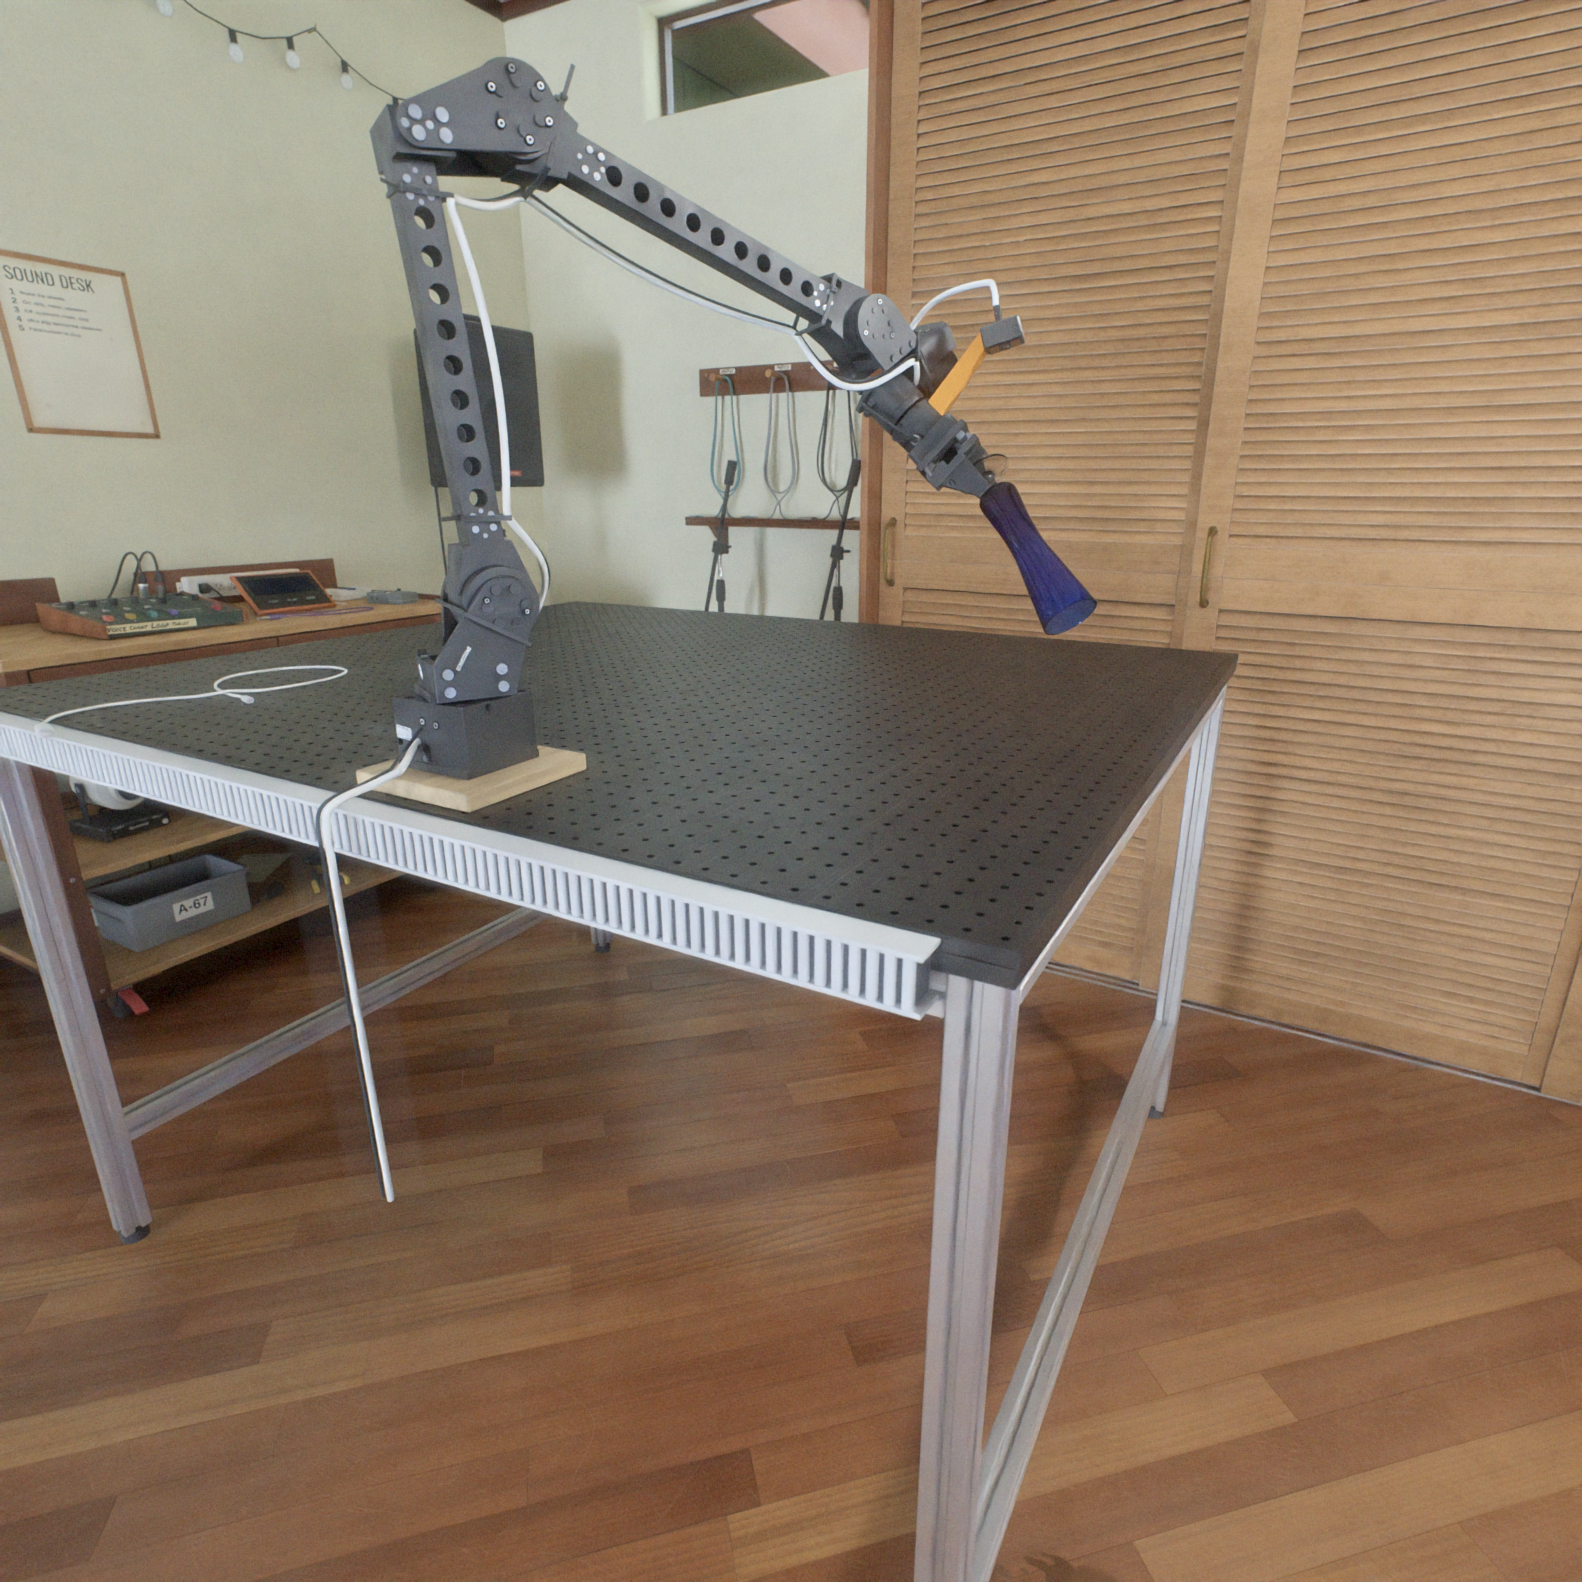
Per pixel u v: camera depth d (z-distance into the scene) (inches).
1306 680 76.82
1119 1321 55.15
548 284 136.08
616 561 143.78
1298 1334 54.38
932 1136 70.91
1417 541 70.85
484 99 28.79
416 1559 42.98
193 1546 43.65
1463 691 71.68
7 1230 61.85
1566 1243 61.18
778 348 120.99
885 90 80.51
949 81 78.86
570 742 40.80
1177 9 70.09
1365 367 69.55
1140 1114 59.76
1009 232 80.05
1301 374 71.45
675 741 40.97
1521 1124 72.37
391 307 120.44
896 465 90.29
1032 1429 39.80
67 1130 71.22
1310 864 80.77
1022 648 64.15
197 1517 44.82
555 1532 44.01
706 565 135.76
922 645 65.14
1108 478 81.21
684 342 127.57
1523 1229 62.23
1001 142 78.15
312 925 104.24
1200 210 72.70
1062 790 34.59
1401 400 68.83
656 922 26.79
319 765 37.46
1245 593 77.21
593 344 135.03
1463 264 65.36
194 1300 56.44
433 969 79.08
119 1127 58.62
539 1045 82.19
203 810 37.42
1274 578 75.85
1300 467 72.94
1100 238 76.56
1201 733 63.29
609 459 139.20
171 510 102.20
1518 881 73.29
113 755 39.88
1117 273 76.91
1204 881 85.56
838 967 24.02
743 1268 58.84
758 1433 48.57
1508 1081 77.55
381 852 32.31
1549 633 68.49
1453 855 75.10
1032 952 23.98
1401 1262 59.47
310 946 99.50
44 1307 56.11
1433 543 70.33
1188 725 44.60
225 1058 65.20
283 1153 68.72
